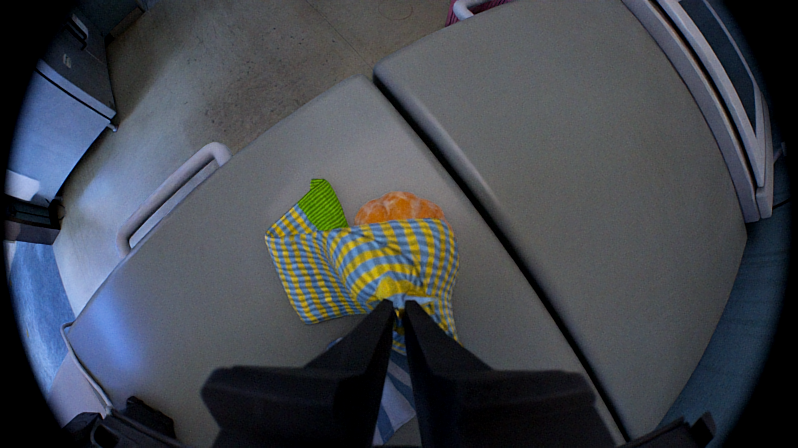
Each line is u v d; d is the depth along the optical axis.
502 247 0.223
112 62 1.045
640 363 0.220
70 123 0.702
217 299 0.192
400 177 0.217
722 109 0.266
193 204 0.199
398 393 0.184
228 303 0.193
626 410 0.214
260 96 1.106
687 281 0.239
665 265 0.236
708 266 0.247
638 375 0.219
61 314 0.851
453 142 0.225
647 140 0.252
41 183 0.698
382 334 0.088
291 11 1.173
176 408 0.175
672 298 0.233
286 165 0.210
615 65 0.261
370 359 0.072
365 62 1.170
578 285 0.222
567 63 0.251
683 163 0.258
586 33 0.263
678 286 0.236
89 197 0.959
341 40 1.174
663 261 0.236
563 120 0.240
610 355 0.218
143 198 1.000
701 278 0.243
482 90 0.234
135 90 1.047
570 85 0.247
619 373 0.217
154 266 0.189
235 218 0.201
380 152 0.218
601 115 0.247
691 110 0.276
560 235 0.225
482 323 0.210
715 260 0.250
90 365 0.165
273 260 0.181
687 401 0.237
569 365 0.213
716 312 0.242
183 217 0.197
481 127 0.229
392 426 0.190
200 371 0.183
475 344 0.208
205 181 0.203
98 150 0.990
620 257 0.230
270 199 0.206
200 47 1.107
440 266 0.139
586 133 0.241
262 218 0.203
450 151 0.227
